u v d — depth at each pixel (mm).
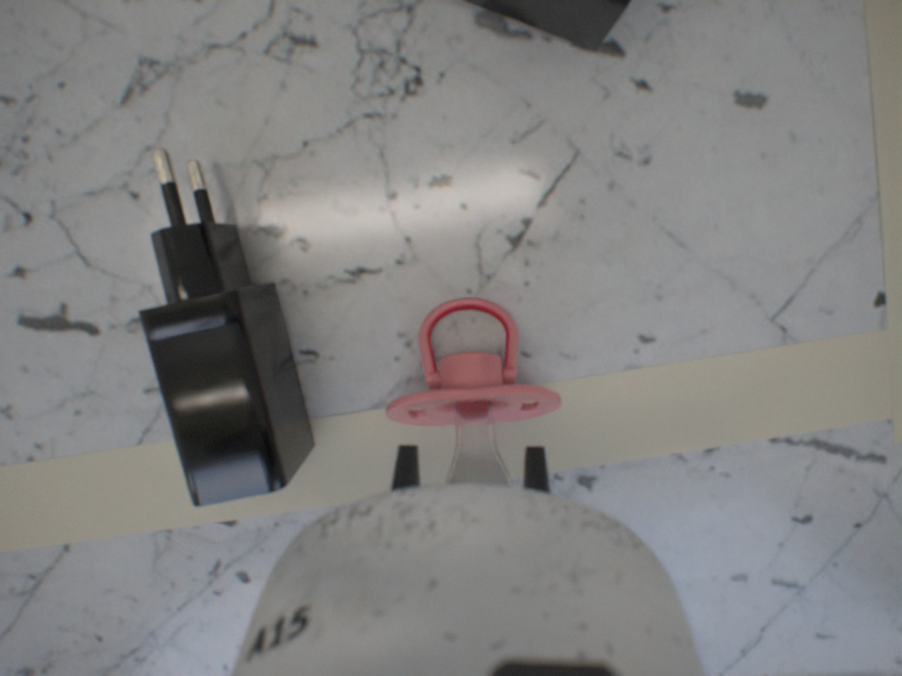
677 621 93
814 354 179
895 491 185
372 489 185
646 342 179
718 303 177
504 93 169
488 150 171
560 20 153
